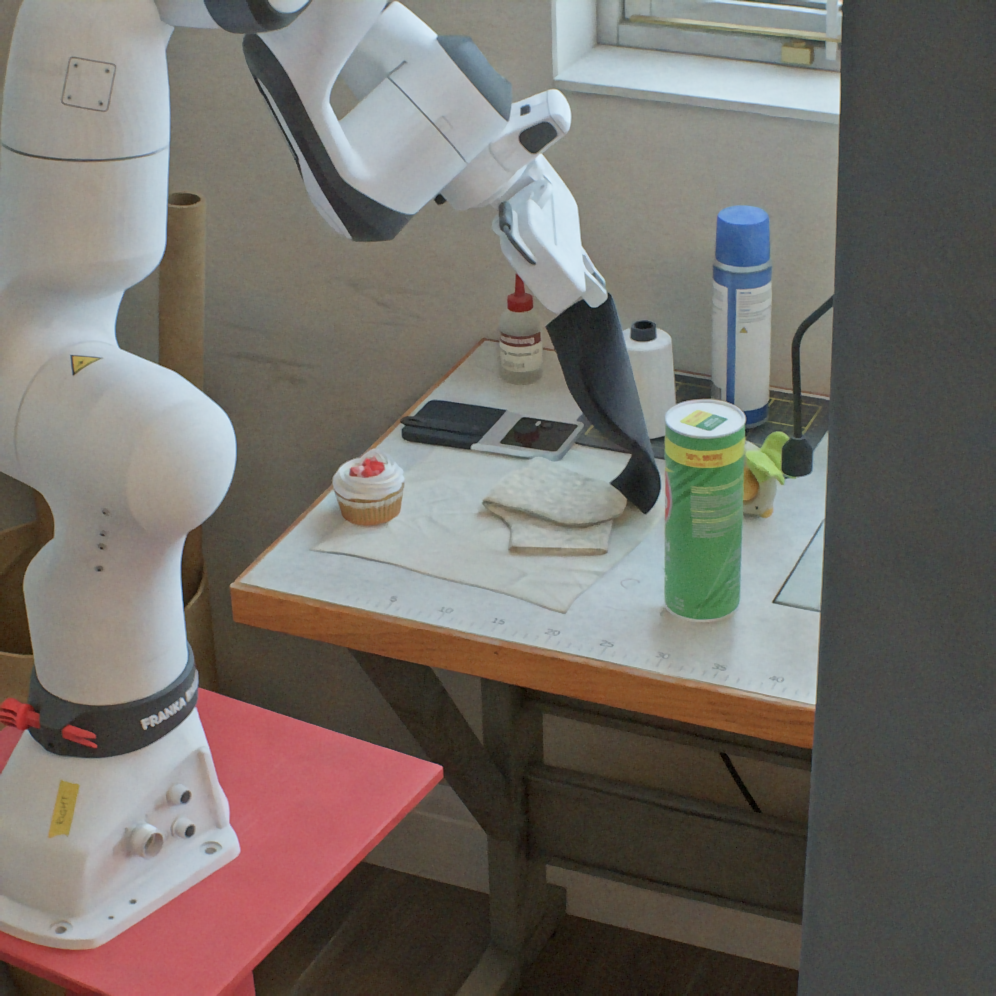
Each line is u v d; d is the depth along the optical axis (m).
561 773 2.538
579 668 1.900
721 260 2.166
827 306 1.907
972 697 0.183
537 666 1.917
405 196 1.795
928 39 0.159
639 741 2.636
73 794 1.569
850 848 0.195
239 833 1.670
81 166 1.403
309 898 1.602
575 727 2.666
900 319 0.170
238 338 2.606
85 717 1.570
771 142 2.219
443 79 1.773
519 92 2.309
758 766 2.581
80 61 1.382
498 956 2.637
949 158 0.163
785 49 2.267
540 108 1.899
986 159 0.161
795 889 2.467
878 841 0.194
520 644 1.922
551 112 1.883
